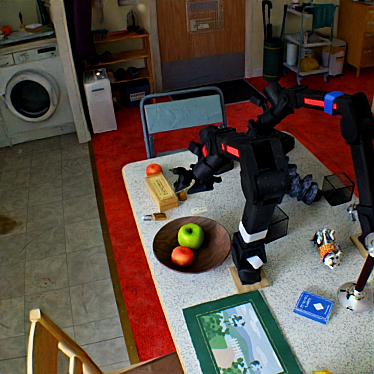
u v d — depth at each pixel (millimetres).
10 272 1866
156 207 1241
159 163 1461
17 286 1785
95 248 2033
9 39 2556
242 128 3127
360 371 709
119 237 2108
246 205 796
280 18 3830
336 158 2694
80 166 2737
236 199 1260
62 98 2975
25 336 1528
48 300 1718
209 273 996
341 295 887
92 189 2497
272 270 993
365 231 979
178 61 3724
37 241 2077
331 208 1193
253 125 1202
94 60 3150
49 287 1790
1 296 1722
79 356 871
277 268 997
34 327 731
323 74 4075
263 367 743
